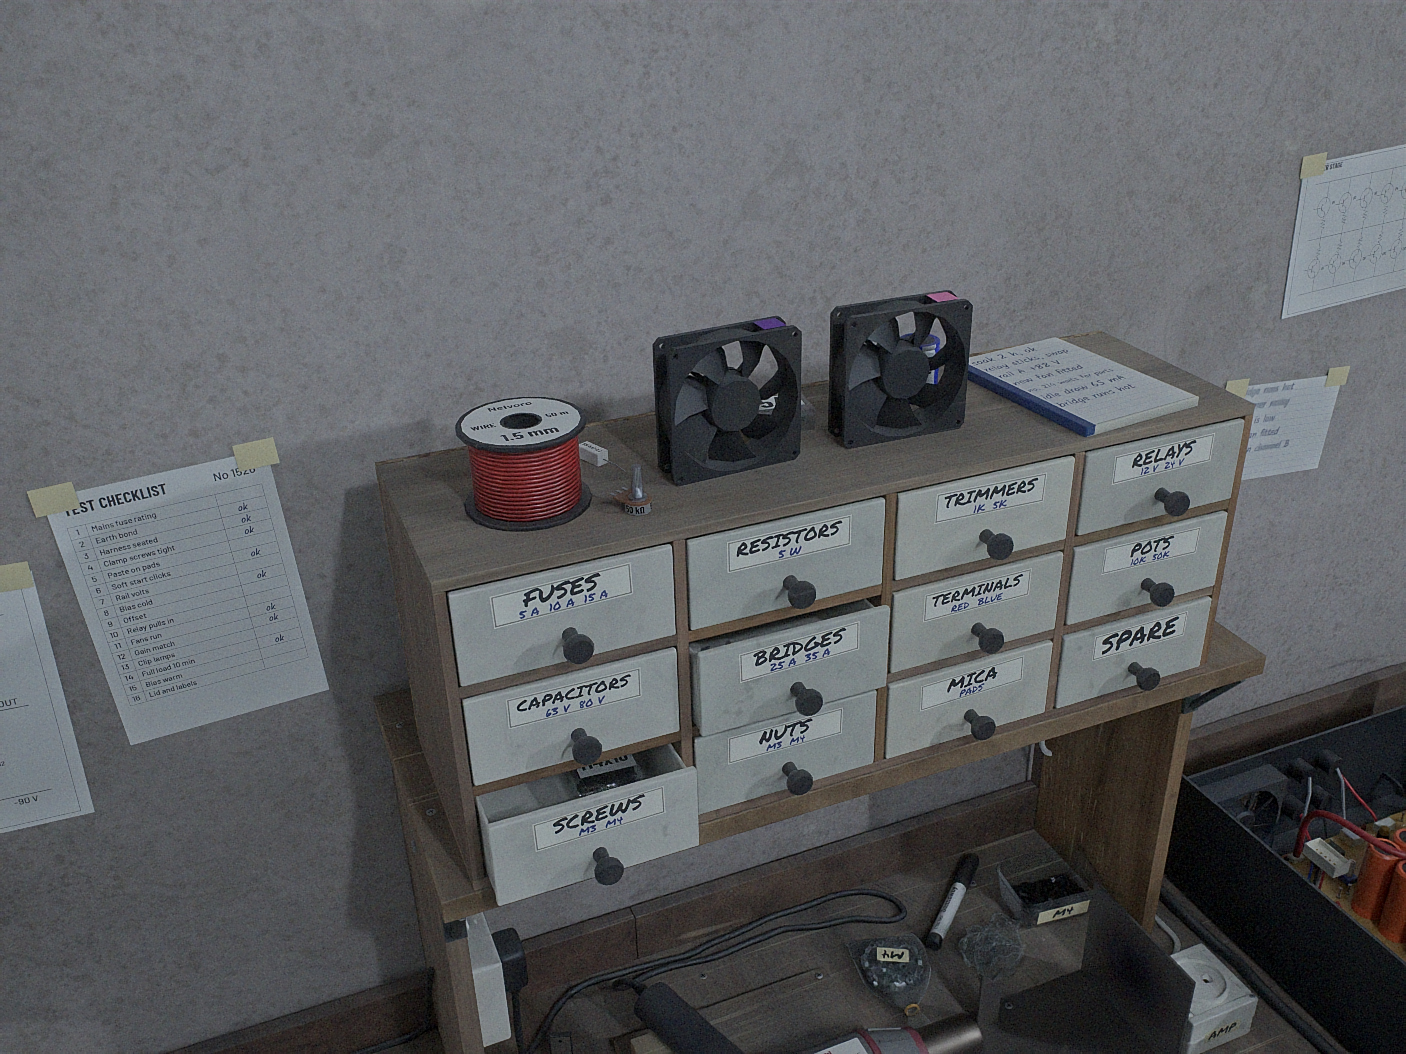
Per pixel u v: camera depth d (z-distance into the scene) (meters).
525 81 0.927
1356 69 1.219
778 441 0.891
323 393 0.966
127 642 0.988
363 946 1.204
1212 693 1.151
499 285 0.984
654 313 1.044
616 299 1.026
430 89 0.904
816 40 0.999
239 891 1.125
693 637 0.857
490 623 0.788
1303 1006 1.244
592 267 1.007
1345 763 1.433
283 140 0.881
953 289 1.147
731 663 0.859
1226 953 1.291
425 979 1.223
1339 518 1.493
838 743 0.947
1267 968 1.274
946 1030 1.123
